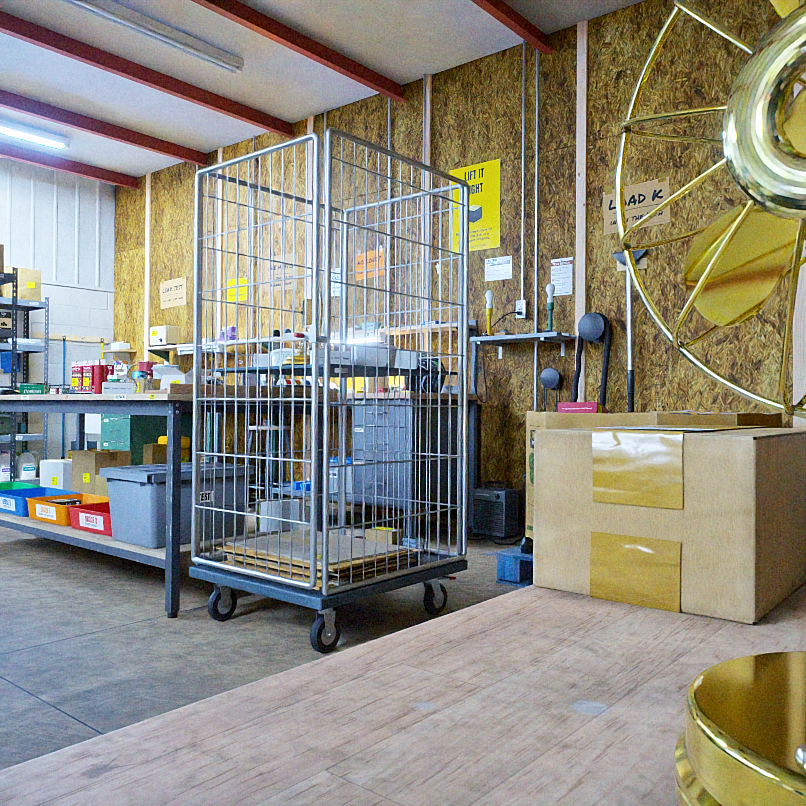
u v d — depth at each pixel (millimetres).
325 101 5886
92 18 4643
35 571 3658
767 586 369
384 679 282
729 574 361
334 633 2508
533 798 197
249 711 252
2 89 5708
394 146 5615
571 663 301
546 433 424
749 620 356
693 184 163
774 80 146
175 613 2885
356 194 5861
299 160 6289
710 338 4125
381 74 5398
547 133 4789
